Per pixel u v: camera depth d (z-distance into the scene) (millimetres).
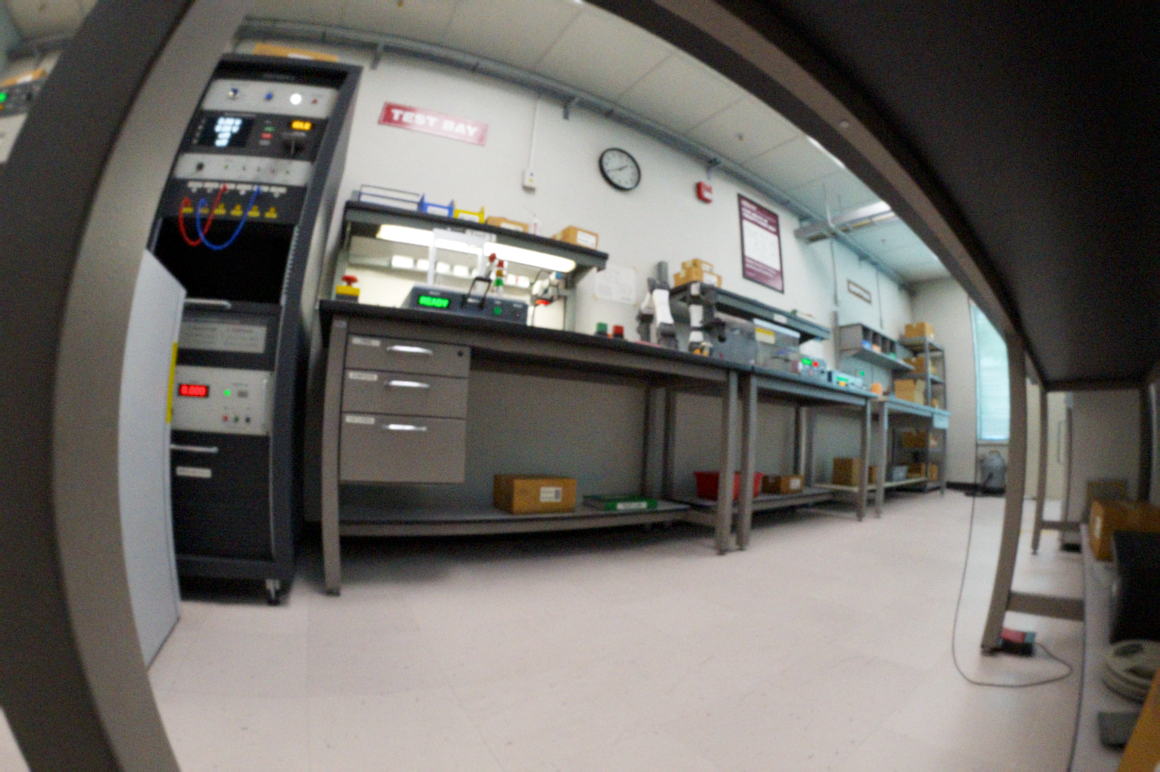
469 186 2167
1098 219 325
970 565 1538
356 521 1503
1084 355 952
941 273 4592
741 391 2970
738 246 3203
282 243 1653
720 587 1593
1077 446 1420
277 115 1040
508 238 1911
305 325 1349
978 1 151
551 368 2300
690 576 1742
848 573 1666
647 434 2596
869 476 3581
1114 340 732
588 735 700
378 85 1873
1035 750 379
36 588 51
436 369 1407
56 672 50
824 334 3177
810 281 3713
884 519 2869
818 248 3835
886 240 4091
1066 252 445
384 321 1337
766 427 3304
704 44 294
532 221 2141
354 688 753
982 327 4253
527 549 2102
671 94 2497
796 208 3498
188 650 683
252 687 646
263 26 1371
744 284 3216
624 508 2143
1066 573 1146
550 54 2166
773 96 348
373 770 521
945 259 618
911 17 199
